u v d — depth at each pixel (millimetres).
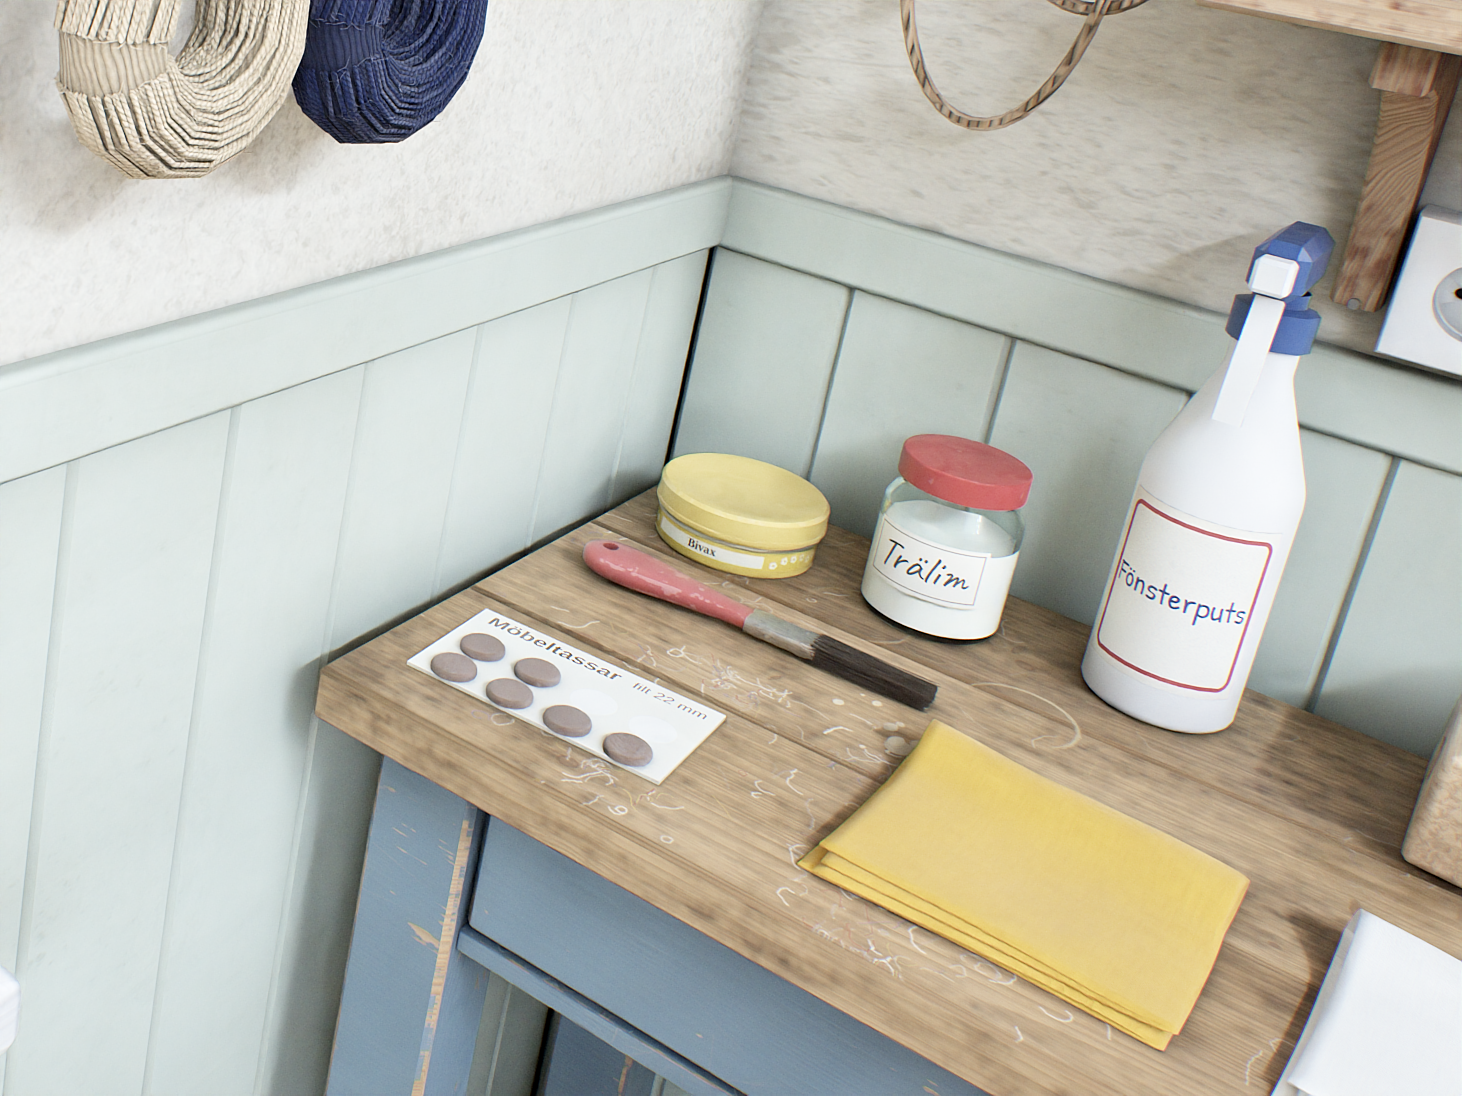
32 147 593
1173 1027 629
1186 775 817
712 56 1001
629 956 759
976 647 911
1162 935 684
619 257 960
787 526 944
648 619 892
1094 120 930
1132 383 938
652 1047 761
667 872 703
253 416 743
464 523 925
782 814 739
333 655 856
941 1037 639
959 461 909
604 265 948
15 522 642
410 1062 840
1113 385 945
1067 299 944
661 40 944
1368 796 819
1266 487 813
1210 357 904
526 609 885
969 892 690
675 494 969
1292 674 910
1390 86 725
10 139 584
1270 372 816
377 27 600
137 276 656
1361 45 849
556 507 1011
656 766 758
